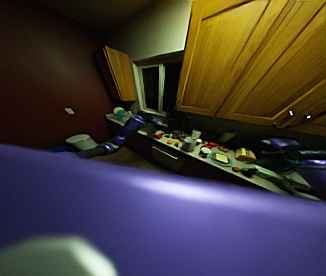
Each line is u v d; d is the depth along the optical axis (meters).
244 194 0.057
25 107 0.964
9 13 0.681
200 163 0.797
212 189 0.058
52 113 1.143
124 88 1.292
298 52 0.339
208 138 1.038
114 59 1.018
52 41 0.876
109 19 0.870
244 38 0.391
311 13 0.286
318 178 0.324
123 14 0.803
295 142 0.493
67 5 0.746
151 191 0.053
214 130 1.058
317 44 0.311
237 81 0.497
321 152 0.354
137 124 0.583
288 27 0.320
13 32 0.726
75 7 0.760
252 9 0.339
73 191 0.050
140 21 0.803
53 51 0.910
